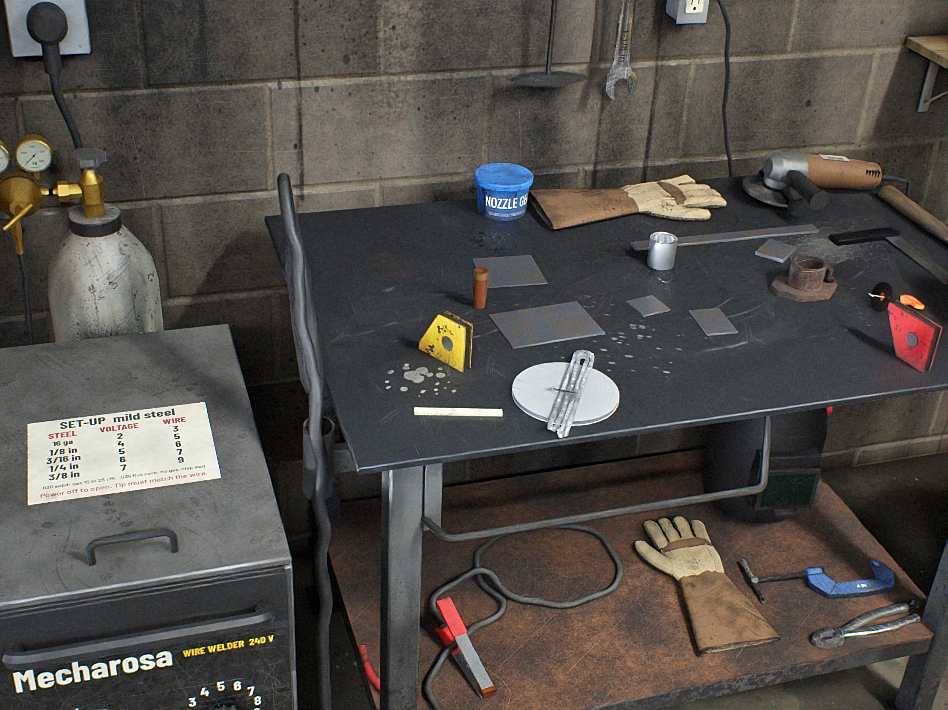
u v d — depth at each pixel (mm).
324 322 1879
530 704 2070
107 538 1513
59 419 1782
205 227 2238
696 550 2381
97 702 1576
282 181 1697
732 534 2474
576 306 1951
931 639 2263
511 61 2246
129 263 1984
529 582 2326
